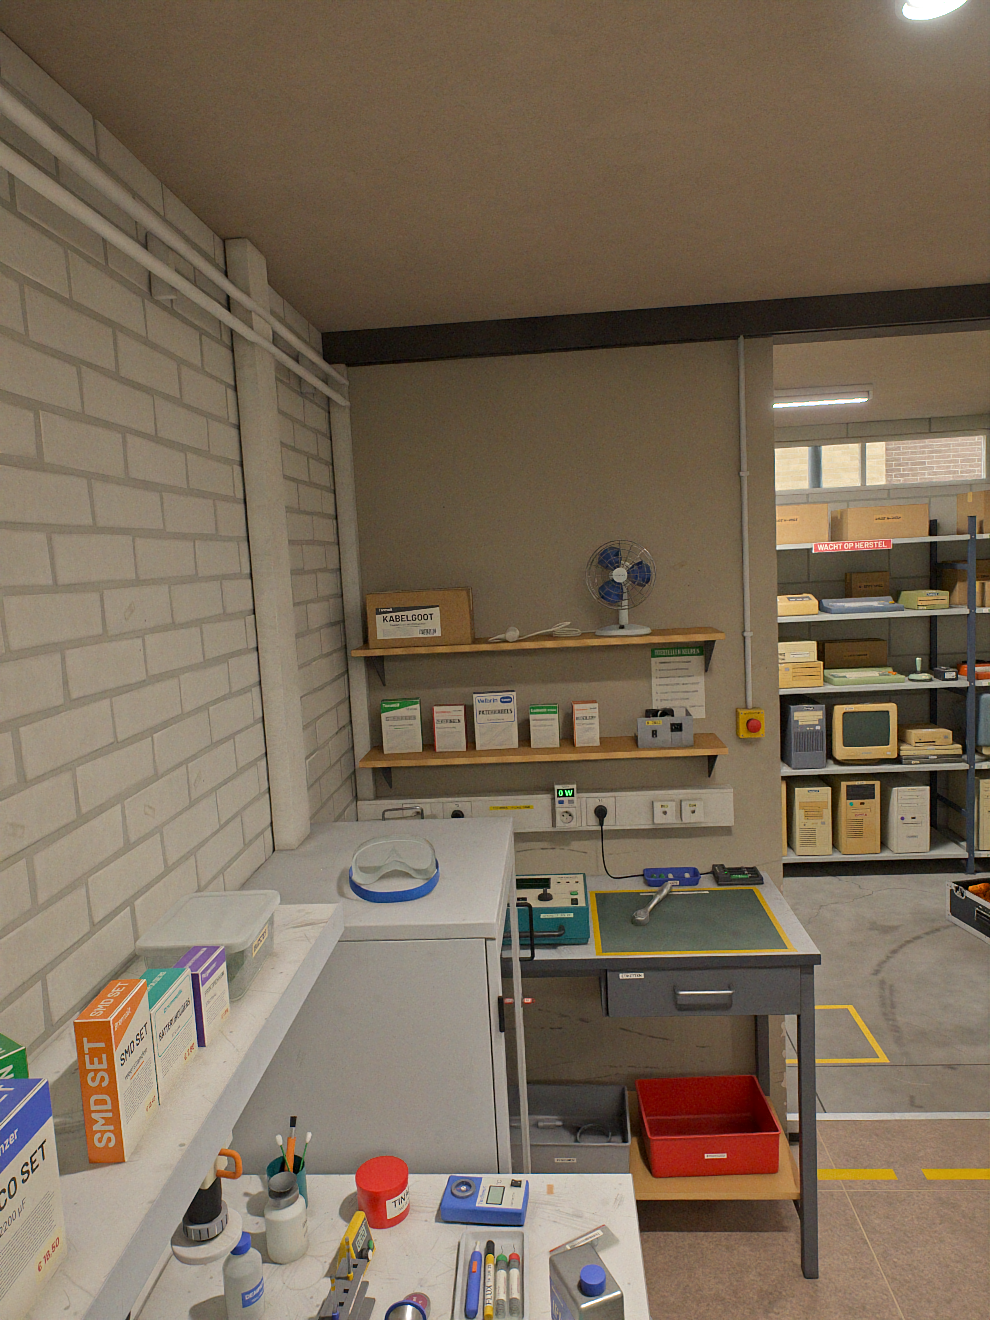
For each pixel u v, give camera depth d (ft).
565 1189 4.709
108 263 4.267
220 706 5.389
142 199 4.666
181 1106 3.003
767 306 7.931
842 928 13.798
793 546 15.259
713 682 8.543
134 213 4.174
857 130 4.738
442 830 6.478
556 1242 4.350
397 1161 4.683
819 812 15.812
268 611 6.035
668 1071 9.014
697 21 3.678
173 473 4.882
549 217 5.724
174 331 4.984
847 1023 11.082
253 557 6.001
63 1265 2.333
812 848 15.893
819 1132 9.067
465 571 8.587
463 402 8.409
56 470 3.737
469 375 8.378
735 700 8.548
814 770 15.665
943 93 4.390
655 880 8.393
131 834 4.214
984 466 16.678
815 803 15.798
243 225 5.584
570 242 6.203
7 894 3.276
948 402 14.703
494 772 8.790
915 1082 9.811
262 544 5.986
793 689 15.531
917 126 4.729
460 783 8.826
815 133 4.746
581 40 3.770
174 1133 2.860
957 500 15.968
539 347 8.105
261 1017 3.573
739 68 4.058
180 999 3.206
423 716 8.776
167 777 4.630
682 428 8.299
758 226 6.089
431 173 4.982
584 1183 4.747
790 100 4.377
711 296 7.729
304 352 7.024
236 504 5.833
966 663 16.152
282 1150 4.677
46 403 3.686
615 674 8.599
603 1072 9.063
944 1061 10.173
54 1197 2.322
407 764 8.115
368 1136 5.001
